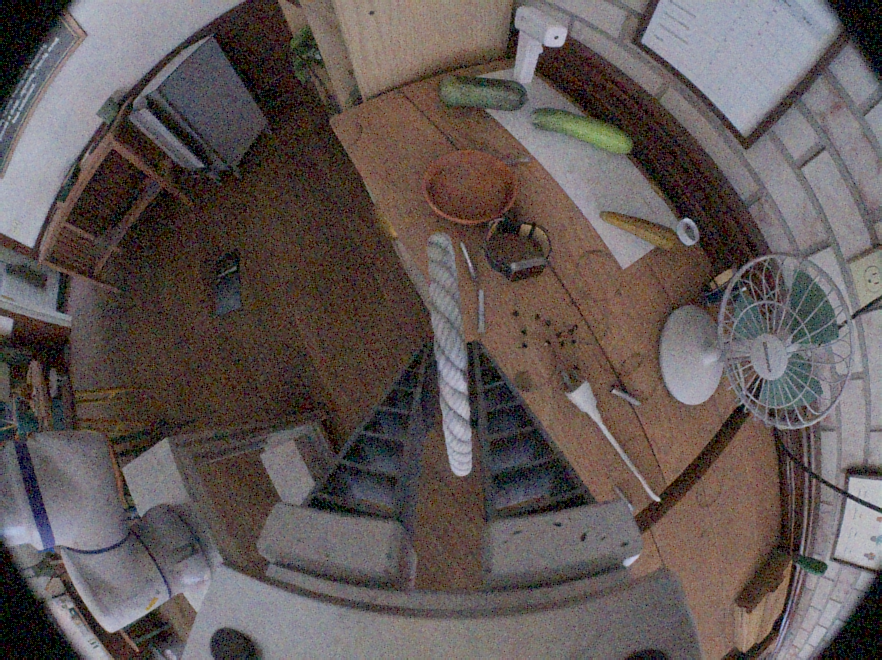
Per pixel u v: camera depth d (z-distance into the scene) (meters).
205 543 0.289
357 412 1.098
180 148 0.887
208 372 1.138
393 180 0.360
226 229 1.288
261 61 1.125
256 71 1.168
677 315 0.301
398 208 0.351
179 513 0.298
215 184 1.368
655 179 0.377
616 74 0.291
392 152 0.370
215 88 0.826
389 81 0.401
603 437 0.292
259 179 1.344
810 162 0.102
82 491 0.106
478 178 0.351
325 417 1.046
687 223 0.335
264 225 1.276
